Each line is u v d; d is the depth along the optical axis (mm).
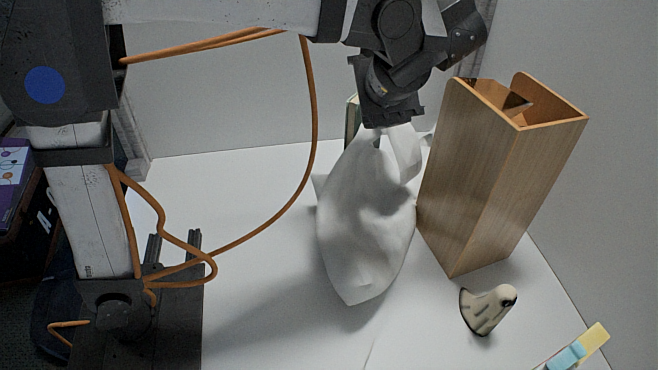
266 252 570
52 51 168
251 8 223
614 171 402
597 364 412
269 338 461
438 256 554
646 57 328
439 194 516
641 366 356
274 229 607
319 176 589
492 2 596
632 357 371
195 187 682
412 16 258
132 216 620
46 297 1128
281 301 504
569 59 454
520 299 503
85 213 270
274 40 624
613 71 380
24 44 158
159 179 697
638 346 363
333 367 433
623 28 351
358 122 552
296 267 549
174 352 413
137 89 632
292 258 562
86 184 254
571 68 454
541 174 412
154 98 653
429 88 757
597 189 435
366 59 414
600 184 429
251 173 715
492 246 506
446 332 468
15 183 1307
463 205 460
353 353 447
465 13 300
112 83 196
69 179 244
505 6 577
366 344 457
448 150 469
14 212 1206
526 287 518
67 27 164
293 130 771
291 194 672
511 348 444
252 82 674
